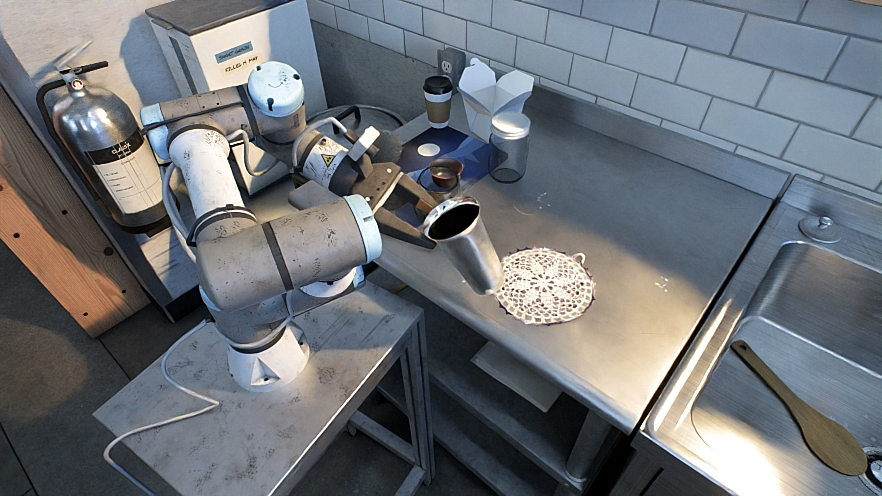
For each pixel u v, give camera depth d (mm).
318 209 499
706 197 970
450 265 857
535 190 997
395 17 1386
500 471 1270
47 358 1797
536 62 1161
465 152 1089
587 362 717
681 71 955
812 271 897
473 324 783
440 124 1148
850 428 843
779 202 952
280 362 761
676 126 1021
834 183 886
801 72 828
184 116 547
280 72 576
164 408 763
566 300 796
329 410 755
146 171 1357
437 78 1111
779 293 958
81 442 1573
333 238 486
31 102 1246
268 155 1508
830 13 761
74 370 1759
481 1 1170
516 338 749
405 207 962
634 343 738
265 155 1499
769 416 861
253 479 686
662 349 729
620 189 993
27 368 1769
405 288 1292
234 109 570
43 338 1860
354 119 1387
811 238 880
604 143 1109
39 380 1734
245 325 688
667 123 1031
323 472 1492
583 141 1116
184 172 532
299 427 737
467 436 1337
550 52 1122
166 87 1477
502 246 887
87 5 1242
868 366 917
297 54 1421
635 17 957
